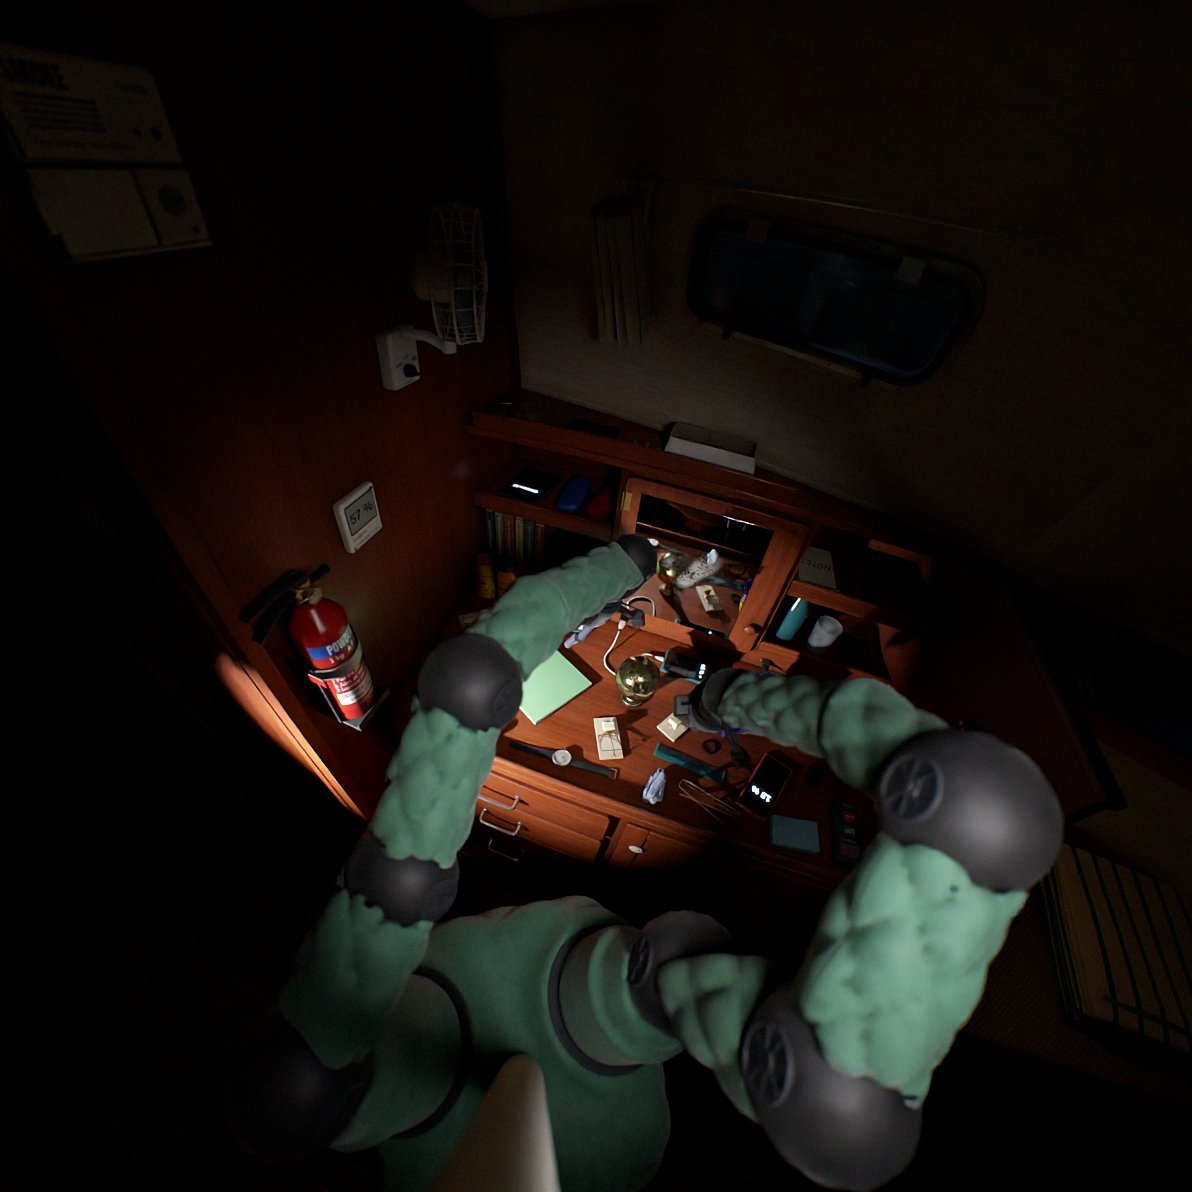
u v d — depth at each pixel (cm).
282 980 118.4
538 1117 21.4
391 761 40.4
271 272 46.4
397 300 66.6
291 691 66.7
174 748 165.1
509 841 127.5
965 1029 78.1
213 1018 109.7
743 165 58.7
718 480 87.5
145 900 127.5
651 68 55.5
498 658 41.1
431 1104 39.2
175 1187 86.1
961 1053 79.0
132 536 50.5
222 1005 112.1
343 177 50.0
